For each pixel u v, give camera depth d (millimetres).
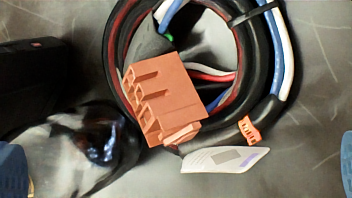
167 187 283
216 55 265
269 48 244
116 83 272
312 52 246
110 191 297
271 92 245
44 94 275
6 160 131
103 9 288
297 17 247
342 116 244
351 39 239
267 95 248
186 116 238
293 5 248
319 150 249
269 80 255
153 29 253
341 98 243
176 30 272
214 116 255
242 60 247
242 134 253
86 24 293
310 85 248
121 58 271
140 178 289
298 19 247
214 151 249
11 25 313
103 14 288
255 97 246
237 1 244
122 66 271
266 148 226
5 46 257
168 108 238
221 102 256
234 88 249
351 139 131
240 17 243
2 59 246
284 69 248
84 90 297
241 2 243
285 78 243
